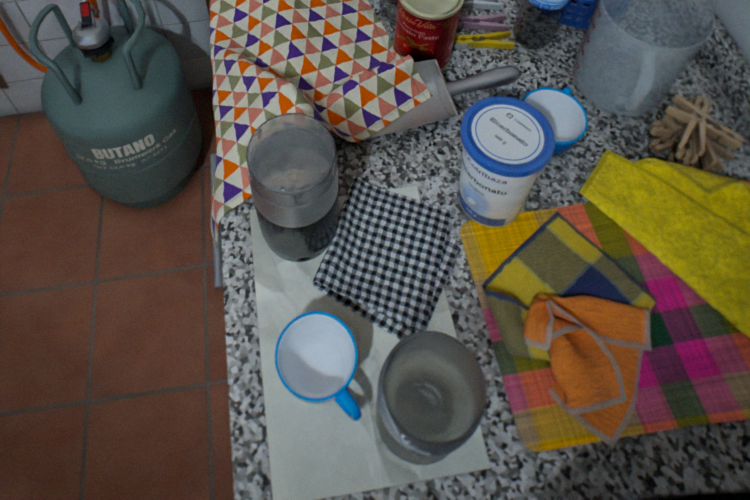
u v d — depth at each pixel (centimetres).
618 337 58.3
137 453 129.5
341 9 85.8
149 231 160.0
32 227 161.7
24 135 179.2
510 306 59.7
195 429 132.1
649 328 58.7
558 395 56.2
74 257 156.4
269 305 62.3
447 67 80.1
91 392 137.0
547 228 66.2
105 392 137.0
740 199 67.2
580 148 72.4
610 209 66.4
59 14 135.3
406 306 61.3
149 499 124.4
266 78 72.6
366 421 55.7
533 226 66.5
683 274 61.8
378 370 58.3
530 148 58.6
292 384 55.7
